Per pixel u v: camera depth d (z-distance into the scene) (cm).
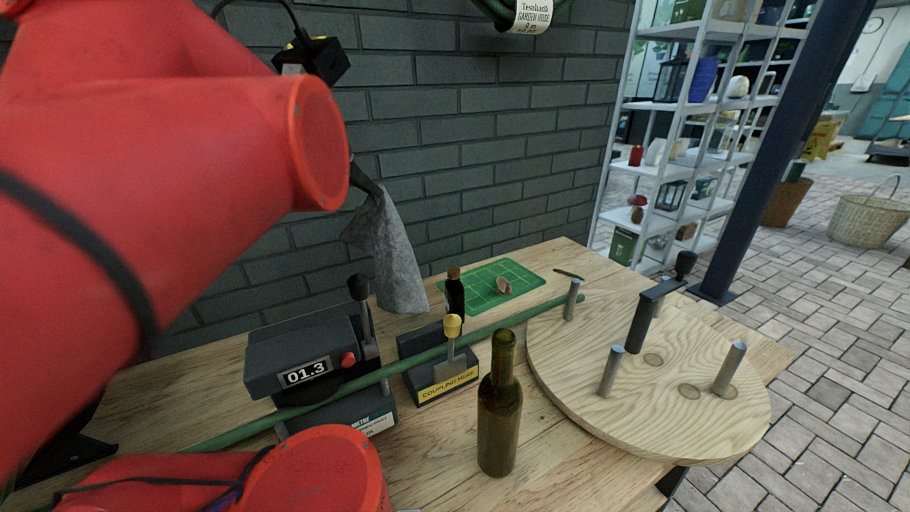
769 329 182.2
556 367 56.4
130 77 18.5
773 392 146.0
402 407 55.6
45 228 7.0
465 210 90.1
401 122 71.3
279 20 54.3
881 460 119.5
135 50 18.9
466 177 85.6
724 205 243.9
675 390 51.7
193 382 61.3
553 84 86.5
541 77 83.8
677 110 167.3
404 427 52.3
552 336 63.2
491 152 86.1
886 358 161.9
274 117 15.5
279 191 15.5
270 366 38.3
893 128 648.7
